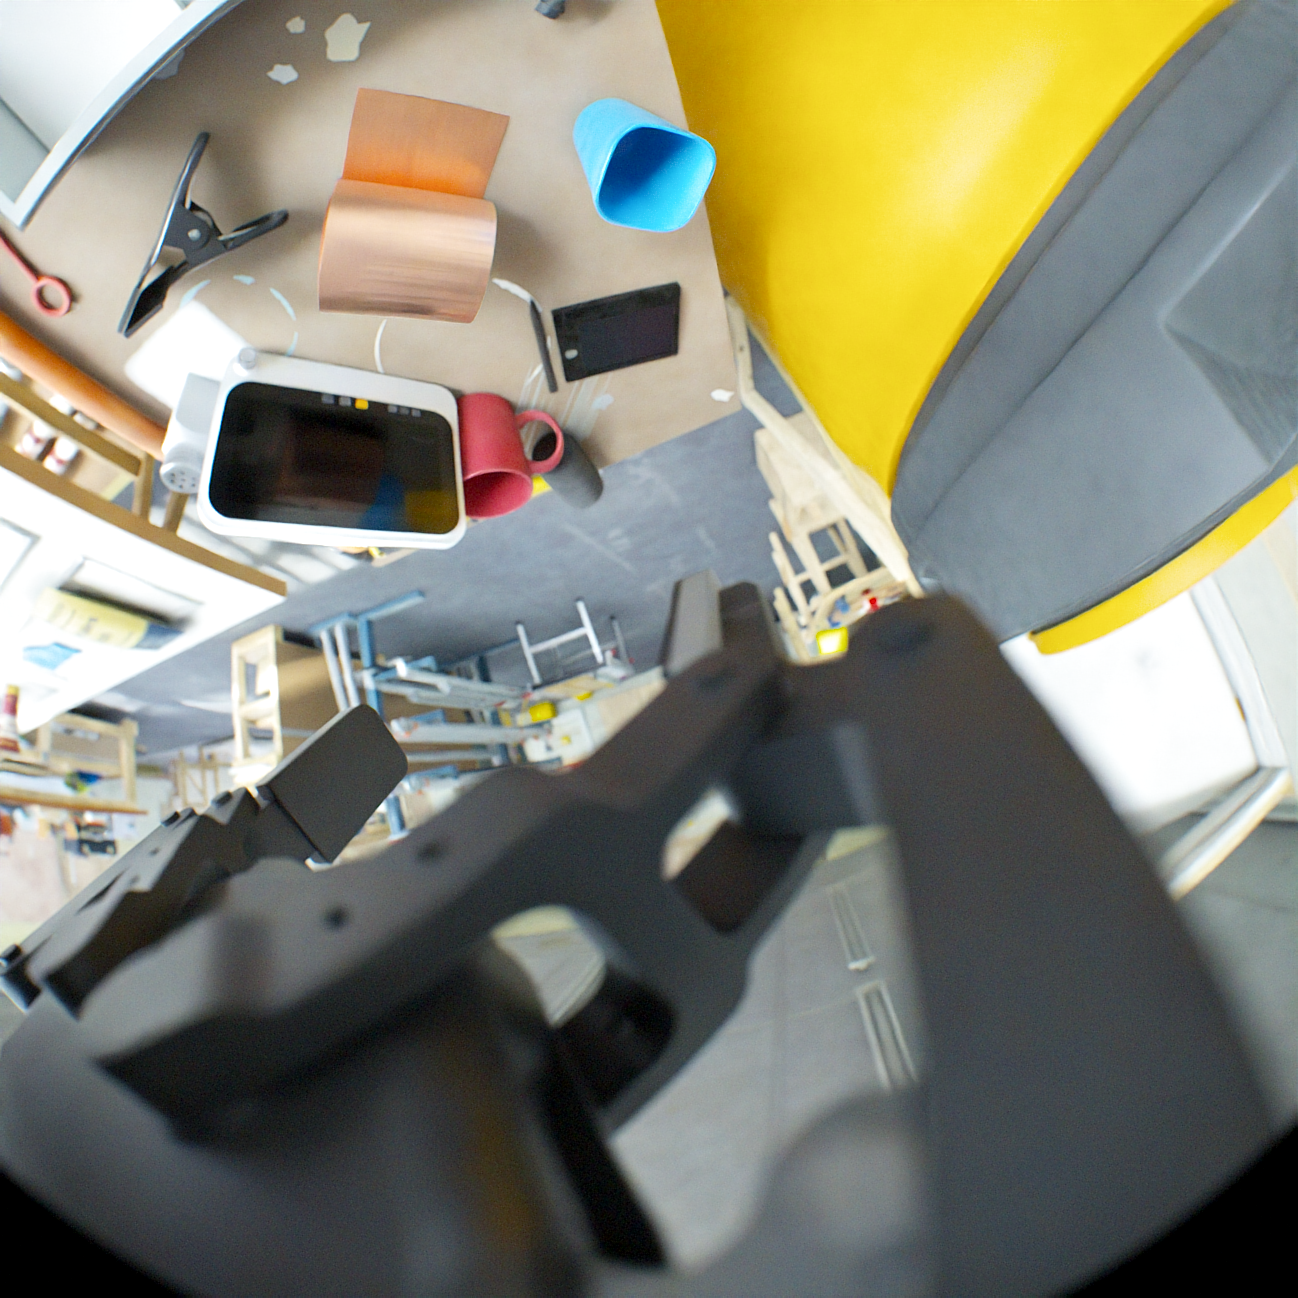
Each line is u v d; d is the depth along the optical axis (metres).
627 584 3.395
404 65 0.217
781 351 0.608
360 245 0.239
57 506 0.397
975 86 0.218
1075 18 0.148
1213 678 0.696
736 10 0.388
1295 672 0.453
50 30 0.081
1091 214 0.182
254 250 0.277
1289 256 0.096
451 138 0.268
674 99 0.286
